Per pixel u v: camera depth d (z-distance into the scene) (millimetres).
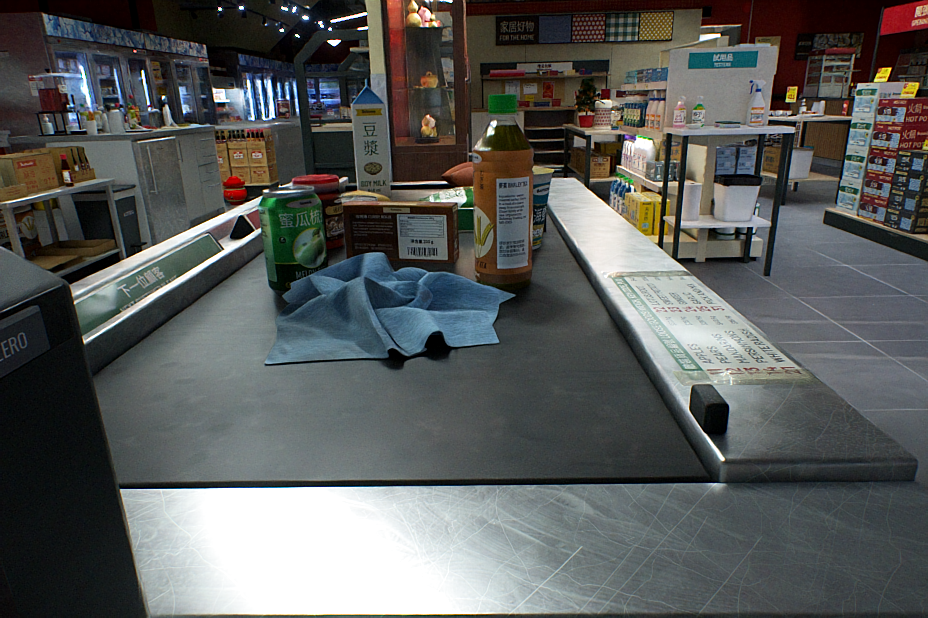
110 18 8854
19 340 172
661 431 386
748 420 373
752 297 3297
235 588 270
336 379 470
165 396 450
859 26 10218
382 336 500
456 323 550
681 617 250
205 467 361
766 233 4751
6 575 170
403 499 327
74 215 4372
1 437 170
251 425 407
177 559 288
